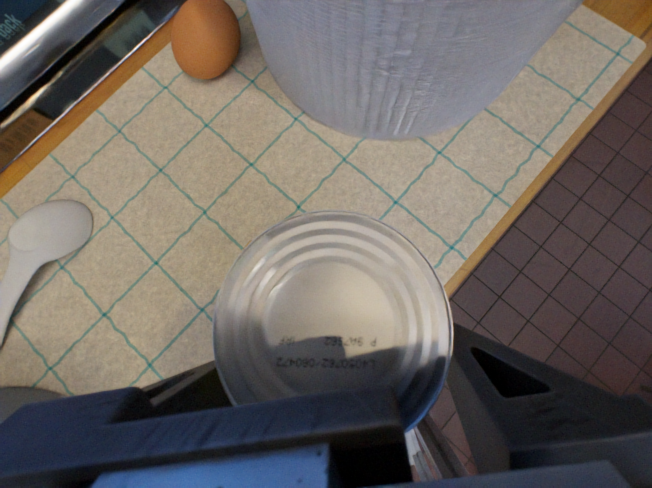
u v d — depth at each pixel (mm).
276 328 83
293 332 82
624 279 1191
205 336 182
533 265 1217
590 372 1139
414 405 78
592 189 1260
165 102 212
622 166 1271
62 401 59
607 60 202
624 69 200
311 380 80
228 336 83
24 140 214
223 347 83
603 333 1160
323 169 197
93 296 190
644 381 1124
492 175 191
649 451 52
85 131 211
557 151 192
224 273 188
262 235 88
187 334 183
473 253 186
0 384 183
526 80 202
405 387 78
